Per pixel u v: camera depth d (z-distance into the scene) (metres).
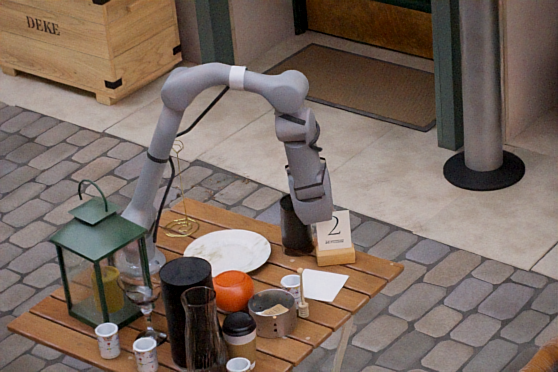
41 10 5.665
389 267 3.236
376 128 5.338
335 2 5.925
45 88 5.849
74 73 5.704
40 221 4.975
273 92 3.007
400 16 5.751
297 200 3.153
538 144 5.136
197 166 5.213
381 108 5.445
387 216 4.820
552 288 4.399
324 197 3.151
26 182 5.224
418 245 4.660
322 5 5.975
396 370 4.133
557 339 2.808
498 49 4.773
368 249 4.675
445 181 4.979
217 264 3.292
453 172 4.985
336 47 5.938
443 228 4.730
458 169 4.989
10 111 5.704
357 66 5.761
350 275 3.222
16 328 3.148
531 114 5.255
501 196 4.868
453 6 4.906
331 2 5.938
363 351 4.215
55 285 4.637
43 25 5.696
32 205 5.067
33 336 3.119
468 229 4.713
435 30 4.968
